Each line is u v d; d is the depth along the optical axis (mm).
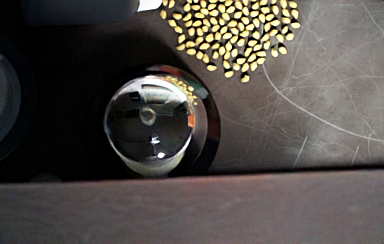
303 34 529
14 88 519
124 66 526
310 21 531
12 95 513
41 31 531
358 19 531
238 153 515
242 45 528
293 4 529
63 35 530
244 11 528
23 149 517
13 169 514
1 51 523
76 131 518
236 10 532
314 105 521
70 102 522
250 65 526
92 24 531
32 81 519
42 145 517
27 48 529
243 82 524
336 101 521
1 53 524
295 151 515
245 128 518
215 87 523
